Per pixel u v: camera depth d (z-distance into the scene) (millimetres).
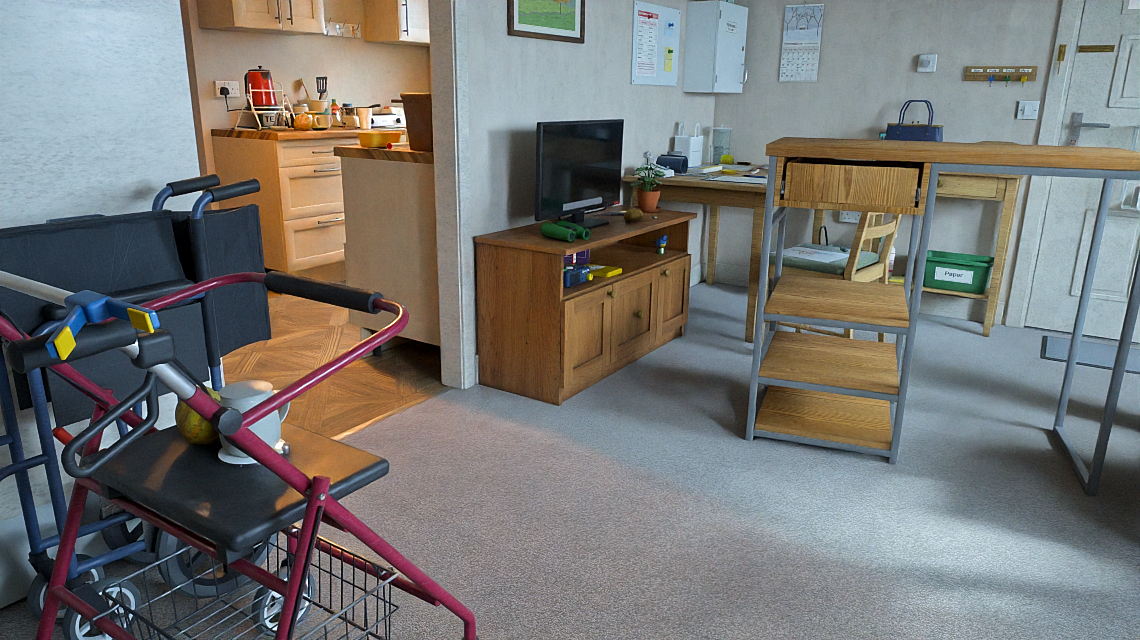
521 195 3152
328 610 1405
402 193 3026
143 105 1787
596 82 3481
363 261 3240
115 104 1735
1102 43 3534
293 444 1248
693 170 3979
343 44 5069
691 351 3529
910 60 3979
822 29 4177
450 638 1652
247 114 4577
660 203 4219
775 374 2536
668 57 3997
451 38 2671
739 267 4736
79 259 1500
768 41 4348
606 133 3205
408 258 3090
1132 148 3560
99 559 1563
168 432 1284
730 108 4555
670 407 2893
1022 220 3868
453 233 2871
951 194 3756
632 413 2833
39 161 1627
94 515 1848
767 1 4301
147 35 1768
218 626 1677
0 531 1681
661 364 3353
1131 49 3479
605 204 3305
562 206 3030
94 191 1729
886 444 2467
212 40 4321
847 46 4128
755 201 3484
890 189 2262
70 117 1663
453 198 2832
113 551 1591
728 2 4304
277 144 4120
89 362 1490
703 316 4091
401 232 3078
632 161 3880
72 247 1493
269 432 1182
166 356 810
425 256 3036
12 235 1408
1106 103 3577
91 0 1659
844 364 2618
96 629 1661
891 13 3977
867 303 2538
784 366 2590
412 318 3156
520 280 2853
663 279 3417
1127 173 2049
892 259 4112
